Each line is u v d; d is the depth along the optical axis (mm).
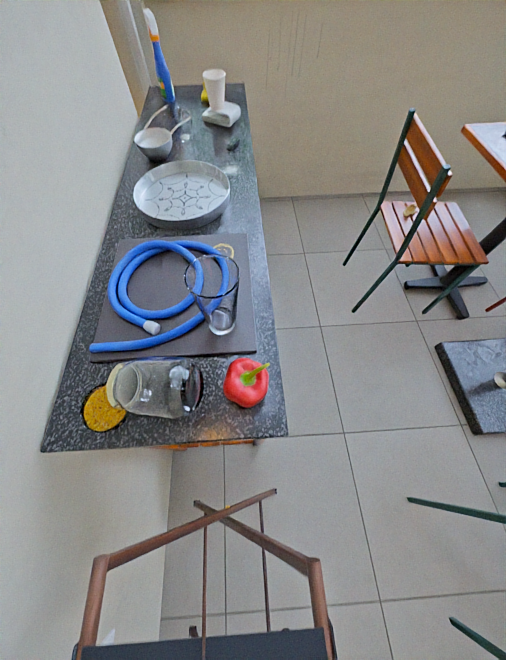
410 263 1104
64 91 545
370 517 1033
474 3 1165
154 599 864
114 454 665
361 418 1213
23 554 389
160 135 811
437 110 1541
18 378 398
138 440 421
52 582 441
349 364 1341
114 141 763
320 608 353
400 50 1296
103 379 471
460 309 1432
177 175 764
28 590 394
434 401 1246
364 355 1364
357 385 1288
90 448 417
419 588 931
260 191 1955
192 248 603
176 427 430
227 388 393
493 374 1239
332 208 1932
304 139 1646
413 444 1157
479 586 931
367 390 1276
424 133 864
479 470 1105
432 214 1212
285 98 1449
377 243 1753
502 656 714
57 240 500
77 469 521
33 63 462
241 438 421
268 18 1175
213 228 657
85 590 523
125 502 707
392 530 1012
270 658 330
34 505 414
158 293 547
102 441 421
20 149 424
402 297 1538
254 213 683
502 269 1632
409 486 1081
